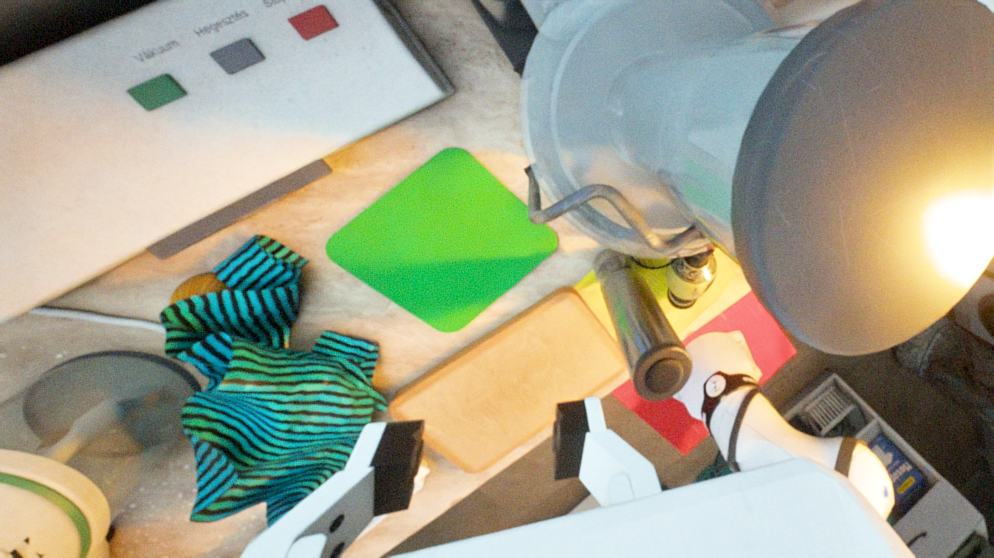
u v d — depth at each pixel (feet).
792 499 0.342
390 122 1.091
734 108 0.372
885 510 1.552
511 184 1.419
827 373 7.000
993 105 0.315
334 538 0.296
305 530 0.270
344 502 0.300
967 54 0.288
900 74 0.266
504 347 1.498
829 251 0.282
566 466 0.404
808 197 0.262
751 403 2.072
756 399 2.109
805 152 0.252
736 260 1.916
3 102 0.771
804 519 0.326
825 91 0.246
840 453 1.661
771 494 0.343
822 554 0.301
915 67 0.270
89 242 0.881
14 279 0.844
